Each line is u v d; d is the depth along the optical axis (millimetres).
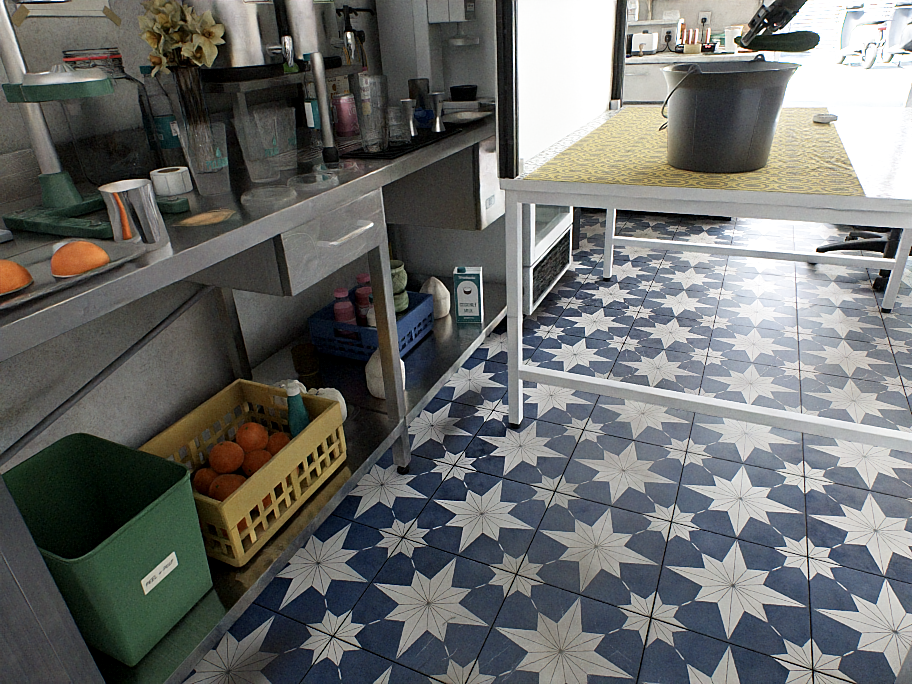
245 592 1172
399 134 1693
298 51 1646
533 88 1687
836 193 1271
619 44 2463
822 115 2022
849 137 1776
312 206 1144
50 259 891
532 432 1889
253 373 1925
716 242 3314
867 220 1267
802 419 1515
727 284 2809
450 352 1978
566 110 2002
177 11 1257
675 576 1382
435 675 1203
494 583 1392
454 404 2051
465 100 2056
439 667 1218
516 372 1813
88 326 1458
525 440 1856
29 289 786
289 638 1294
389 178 1372
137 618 1024
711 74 1362
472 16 1976
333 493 1408
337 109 1664
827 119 1968
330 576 1435
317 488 1411
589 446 1813
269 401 1534
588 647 1239
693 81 1401
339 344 1956
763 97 1380
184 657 1056
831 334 2338
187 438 1424
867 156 1553
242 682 1212
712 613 1293
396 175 1397
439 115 1695
